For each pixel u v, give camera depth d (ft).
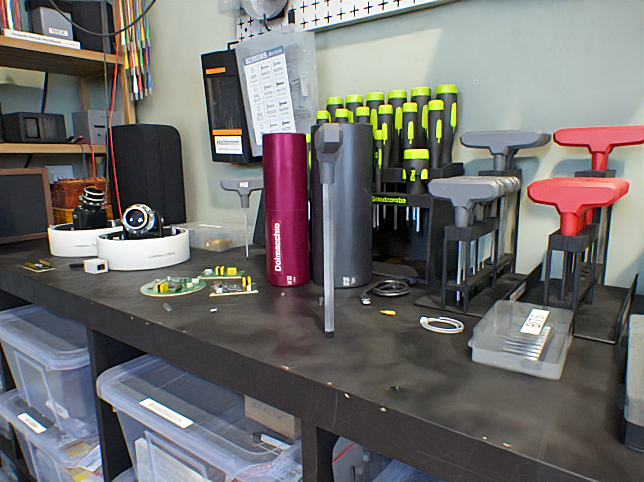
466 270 1.525
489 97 2.044
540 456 0.822
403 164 1.955
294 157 1.828
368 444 1.043
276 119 2.453
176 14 3.239
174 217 3.264
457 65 2.107
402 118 2.049
